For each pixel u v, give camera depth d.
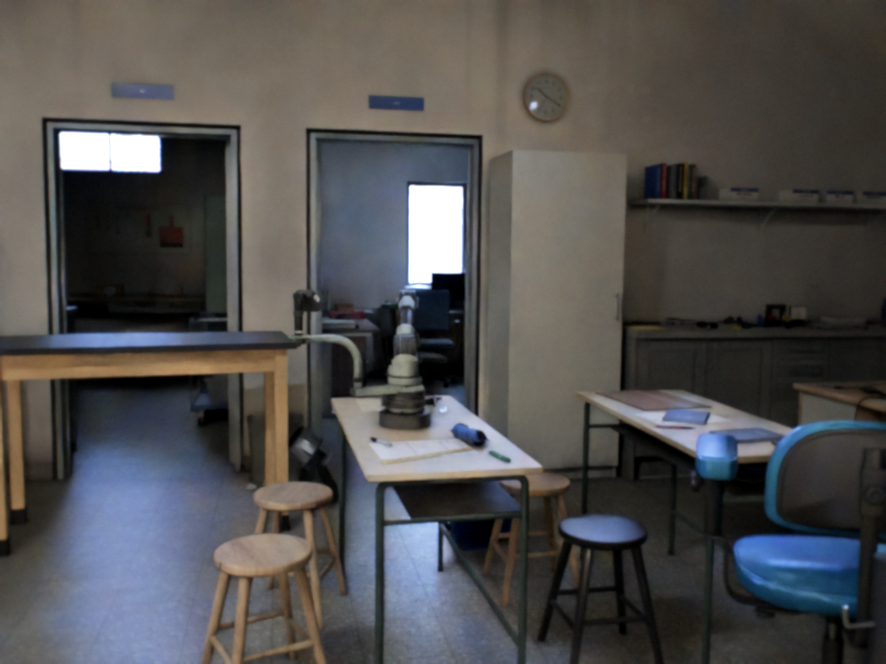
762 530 4.079
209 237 6.945
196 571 3.474
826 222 5.686
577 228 4.815
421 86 5.064
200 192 9.064
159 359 3.788
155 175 8.958
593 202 4.820
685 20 5.358
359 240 9.449
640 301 5.471
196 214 9.077
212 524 4.079
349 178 9.365
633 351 4.887
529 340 4.819
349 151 9.338
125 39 4.714
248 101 4.874
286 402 3.948
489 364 5.245
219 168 9.081
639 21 5.298
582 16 5.222
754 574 1.964
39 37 4.626
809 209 5.652
